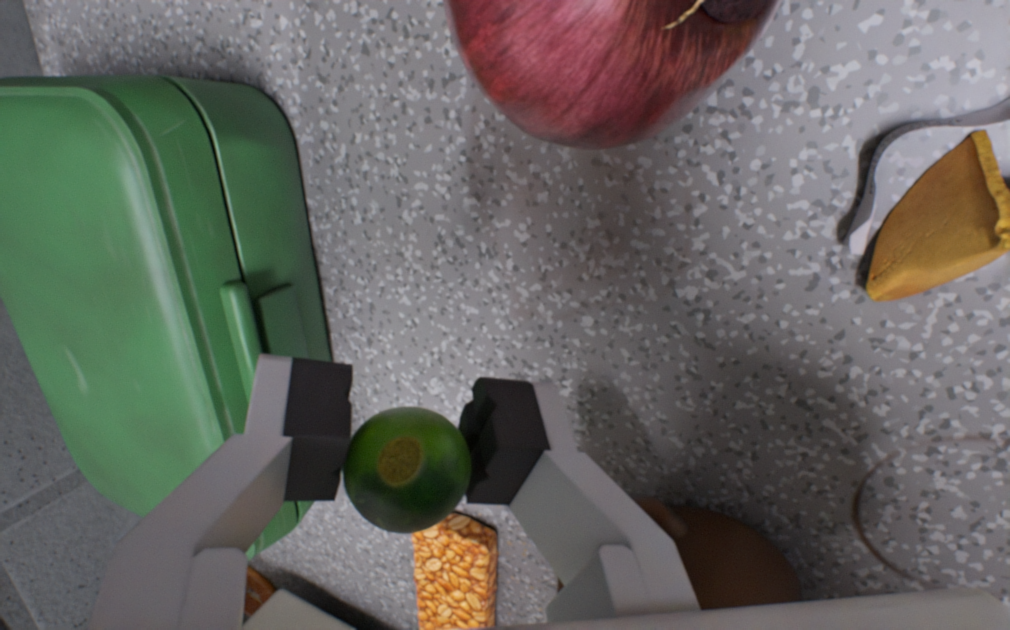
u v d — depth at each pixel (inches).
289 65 8.50
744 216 6.54
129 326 7.97
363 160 8.61
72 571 14.68
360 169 8.70
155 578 2.32
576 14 3.88
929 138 5.47
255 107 8.30
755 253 6.65
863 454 7.04
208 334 7.99
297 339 9.30
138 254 7.22
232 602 2.35
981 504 6.64
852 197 5.98
